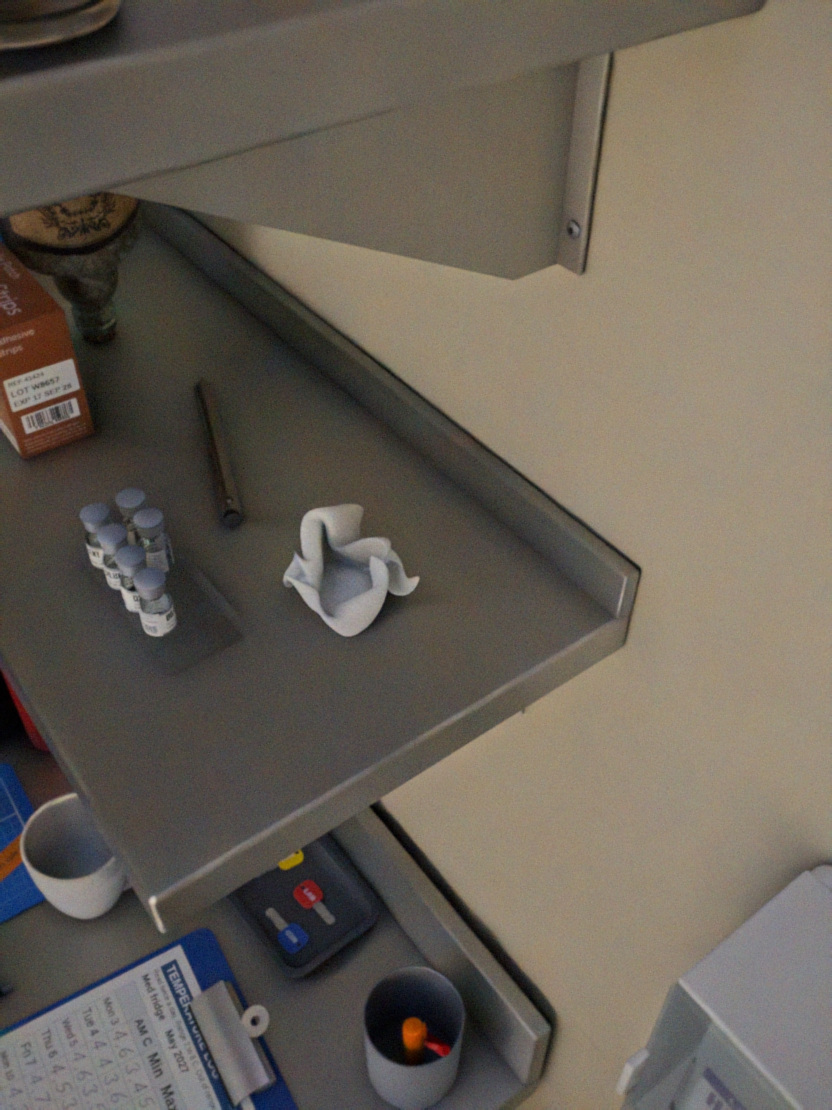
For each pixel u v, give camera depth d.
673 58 0.377
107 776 0.459
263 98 0.248
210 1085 0.894
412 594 0.541
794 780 0.489
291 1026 0.933
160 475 0.607
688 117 0.382
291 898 1.017
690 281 0.414
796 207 0.362
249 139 0.252
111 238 0.655
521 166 0.420
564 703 0.633
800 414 0.397
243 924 1.002
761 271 0.385
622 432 0.485
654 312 0.437
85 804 0.466
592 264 0.455
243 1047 0.904
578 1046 0.844
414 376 0.616
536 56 0.291
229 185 0.344
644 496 0.492
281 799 0.452
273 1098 0.887
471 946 0.885
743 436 0.426
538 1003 0.876
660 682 0.543
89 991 0.950
